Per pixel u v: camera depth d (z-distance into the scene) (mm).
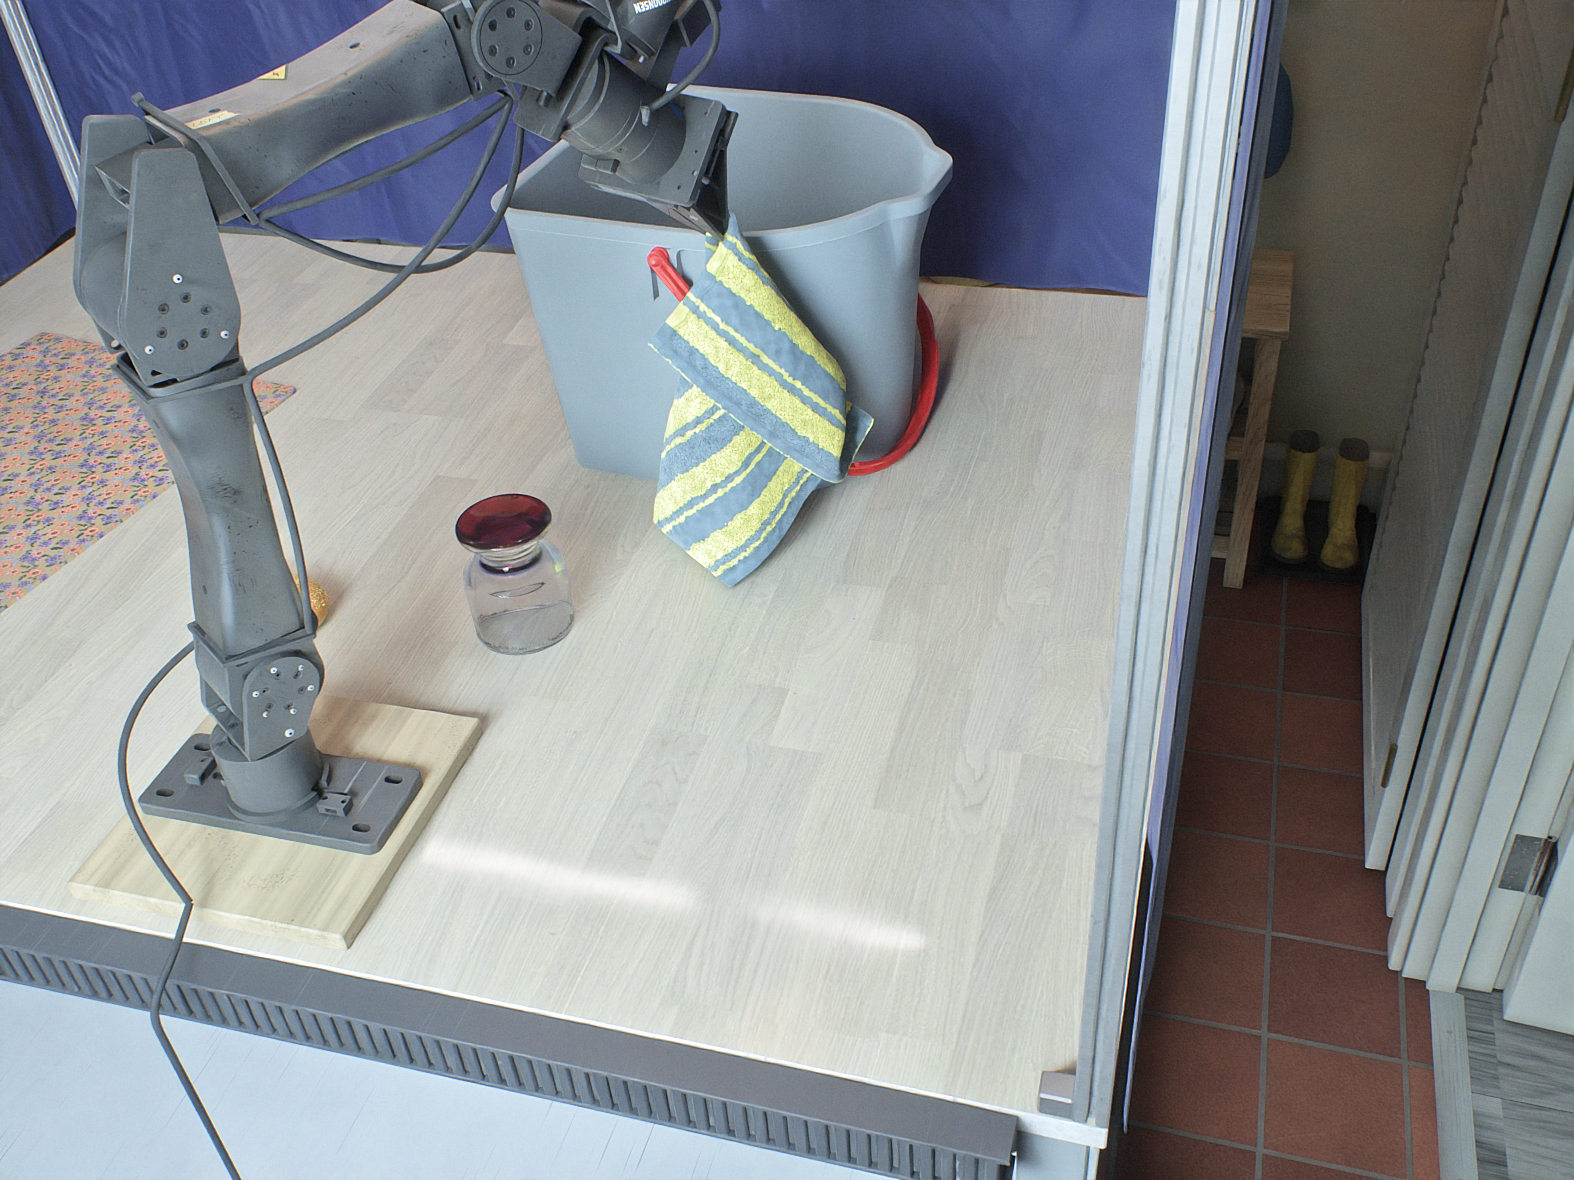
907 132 1334
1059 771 1069
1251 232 554
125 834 1061
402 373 1584
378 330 1663
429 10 876
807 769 1087
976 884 994
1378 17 2145
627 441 1371
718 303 1151
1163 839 749
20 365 1645
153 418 887
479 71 898
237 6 1695
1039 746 1089
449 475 1424
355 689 1191
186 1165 1521
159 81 1801
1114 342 1533
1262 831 2069
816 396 1213
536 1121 1530
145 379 847
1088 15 1453
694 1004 935
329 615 1268
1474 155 1879
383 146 1761
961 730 1108
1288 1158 1696
